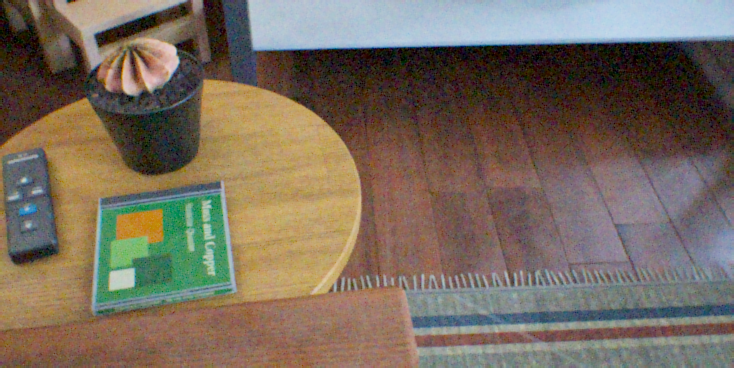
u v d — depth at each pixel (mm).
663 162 1570
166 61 672
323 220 680
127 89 650
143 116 647
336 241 660
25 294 604
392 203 1449
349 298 505
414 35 1494
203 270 618
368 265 1323
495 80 1793
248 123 789
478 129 1641
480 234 1390
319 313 495
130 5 1609
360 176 1508
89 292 607
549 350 1187
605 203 1467
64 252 640
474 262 1336
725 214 1452
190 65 713
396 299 503
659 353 1188
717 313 1254
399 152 1571
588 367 1164
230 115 799
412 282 1295
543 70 1834
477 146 1594
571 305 1259
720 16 1597
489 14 1571
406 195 1468
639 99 1750
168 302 599
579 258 1350
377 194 1468
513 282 1302
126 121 650
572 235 1395
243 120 793
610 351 1189
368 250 1351
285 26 1507
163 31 1683
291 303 502
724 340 1211
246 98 824
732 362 1178
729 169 1559
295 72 1795
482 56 1876
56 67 1760
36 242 623
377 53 1873
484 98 1734
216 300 605
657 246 1379
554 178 1520
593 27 1541
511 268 1327
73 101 1679
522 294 1275
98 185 707
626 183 1516
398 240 1372
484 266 1329
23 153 713
